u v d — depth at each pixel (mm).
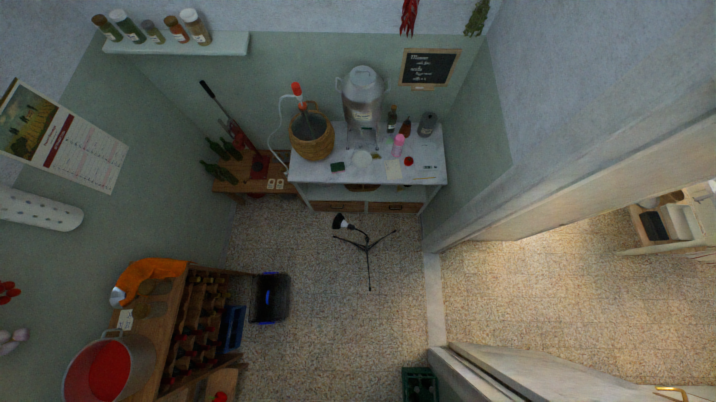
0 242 882
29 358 965
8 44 893
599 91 605
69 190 1086
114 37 1131
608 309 2184
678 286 2253
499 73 1061
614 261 2325
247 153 2181
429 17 1114
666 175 975
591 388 1189
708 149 797
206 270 1551
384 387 1981
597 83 611
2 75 880
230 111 1734
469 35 1189
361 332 2113
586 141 627
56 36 1031
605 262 2322
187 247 1821
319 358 2047
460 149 1479
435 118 1636
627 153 623
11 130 901
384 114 1736
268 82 1483
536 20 835
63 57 1056
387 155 1714
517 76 934
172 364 1336
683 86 437
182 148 1754
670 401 1124
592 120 608
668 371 2029
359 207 2249
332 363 2035
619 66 558
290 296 2207
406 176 1661
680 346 2090
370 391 1972
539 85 815
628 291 2236
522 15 911
